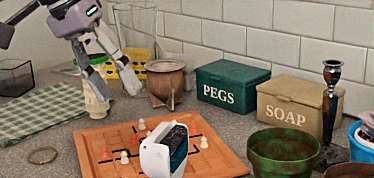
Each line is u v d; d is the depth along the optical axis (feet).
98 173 2.514
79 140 2.864
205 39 3.967
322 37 3.138
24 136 3.038
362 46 2.953
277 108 3.002
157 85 3.289
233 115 3.270
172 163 1.754
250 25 3.564
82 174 2.501
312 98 2.841
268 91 3.016
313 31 3.175
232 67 3.465
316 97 2.854
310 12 3.151
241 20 3.615
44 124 3.197
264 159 2.115
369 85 2.993
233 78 3.236
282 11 3.314
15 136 3.018
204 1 3.848
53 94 3.743
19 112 3.419
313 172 2.524
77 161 2.736
